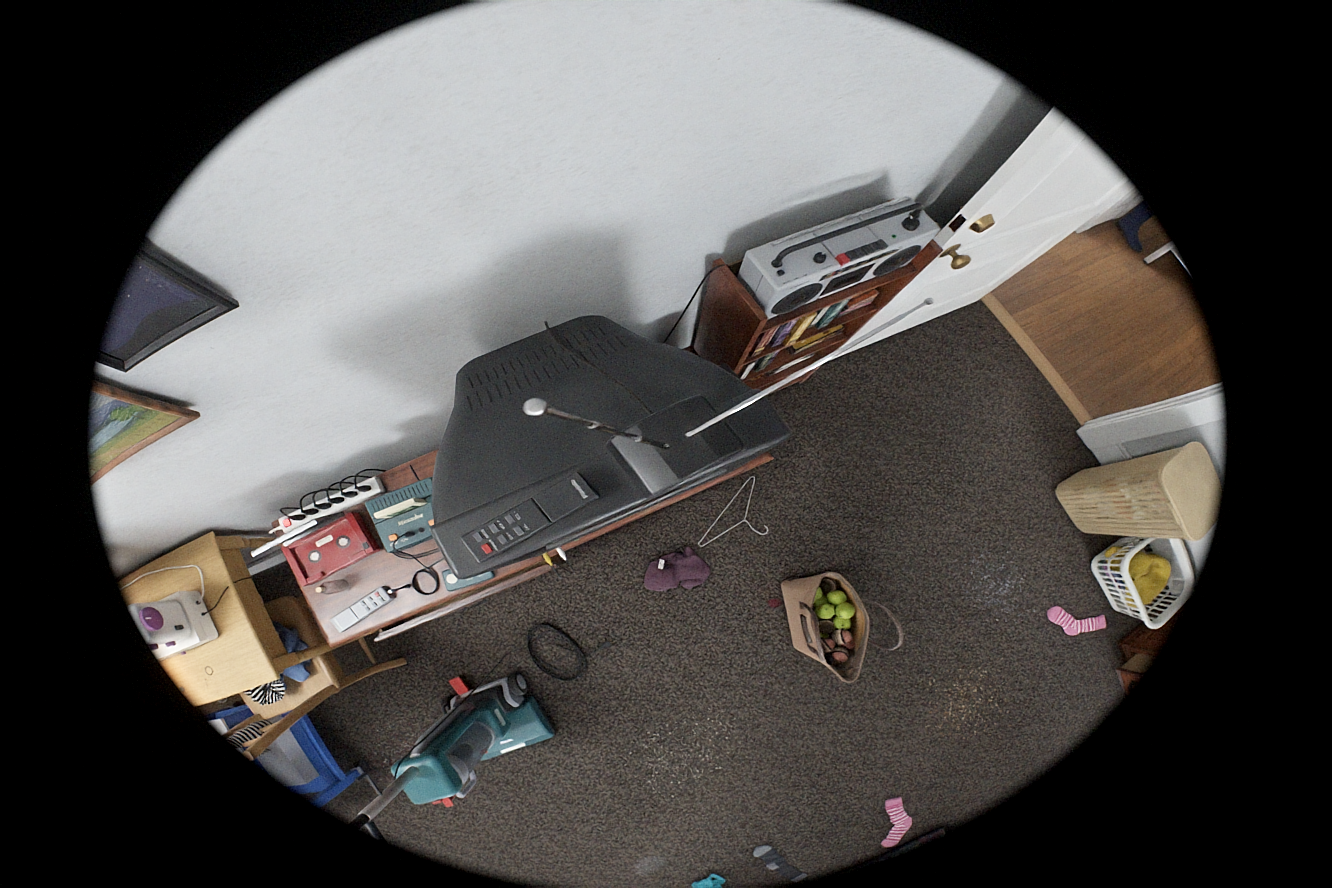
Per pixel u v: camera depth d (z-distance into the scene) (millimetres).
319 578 1163
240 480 1037
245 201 425
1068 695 1760
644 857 1621
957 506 1960
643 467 616
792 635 1825
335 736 1726
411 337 826
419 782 1124
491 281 774
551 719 1763
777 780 1705
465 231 634
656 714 1770
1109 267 2257
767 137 695
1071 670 1788
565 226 718
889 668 1808
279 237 495
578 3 368
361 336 755
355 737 1728
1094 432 1943
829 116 694
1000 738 1726
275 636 1230
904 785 1689
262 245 492
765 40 497
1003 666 1801
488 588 1293
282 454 1019
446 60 381
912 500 1967
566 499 621
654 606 1868
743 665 1815
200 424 756
